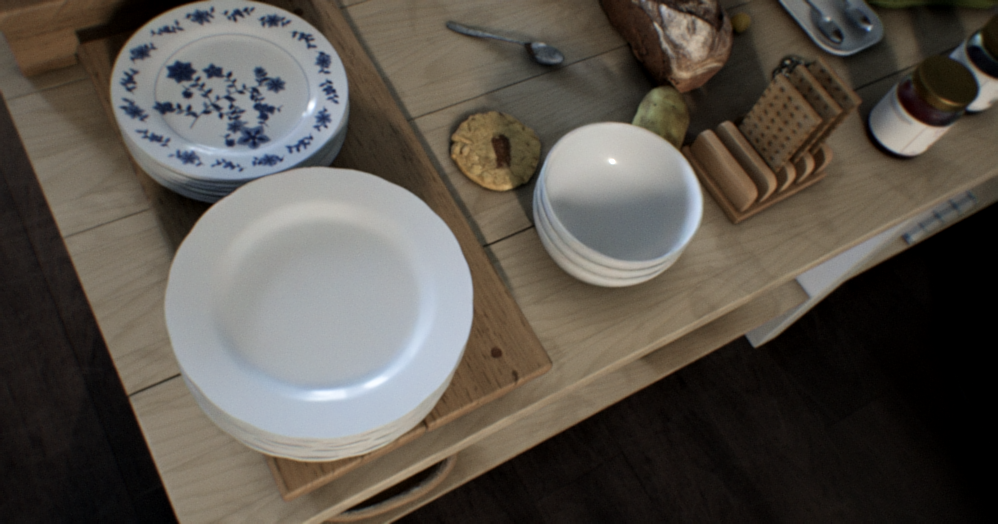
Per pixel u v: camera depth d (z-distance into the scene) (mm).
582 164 832
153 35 743
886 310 1832
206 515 679
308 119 735
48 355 1481
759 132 883
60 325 1508
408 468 724
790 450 1643
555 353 797
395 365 629
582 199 827
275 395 598
